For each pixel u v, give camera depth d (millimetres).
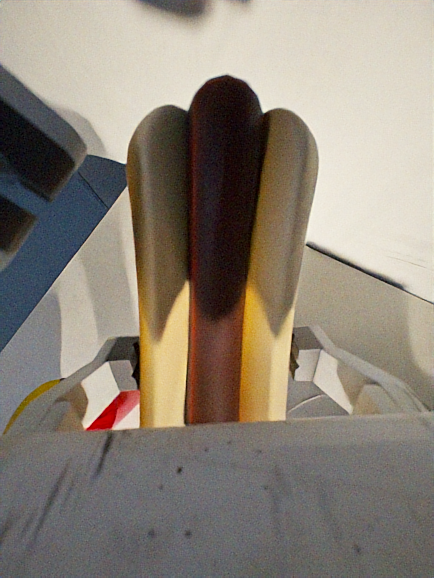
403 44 131
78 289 347
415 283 305
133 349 86
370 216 247
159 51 206
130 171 61
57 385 71
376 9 125
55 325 334
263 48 166
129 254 360
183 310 80
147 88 249
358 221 262
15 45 294
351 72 153
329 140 199
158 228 64
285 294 70
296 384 300
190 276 76
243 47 172
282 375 79
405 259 277
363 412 64
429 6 116
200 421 79
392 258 286
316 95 175
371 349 308
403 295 325
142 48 212
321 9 135
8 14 256
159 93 246
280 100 191
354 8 129
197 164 59
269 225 66
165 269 70
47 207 1268
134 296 341
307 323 320
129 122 313
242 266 72
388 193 214
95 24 215
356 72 152
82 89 303
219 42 177
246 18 156
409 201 211
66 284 350
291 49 158
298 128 54
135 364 87
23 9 241
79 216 1244
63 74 296
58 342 327
